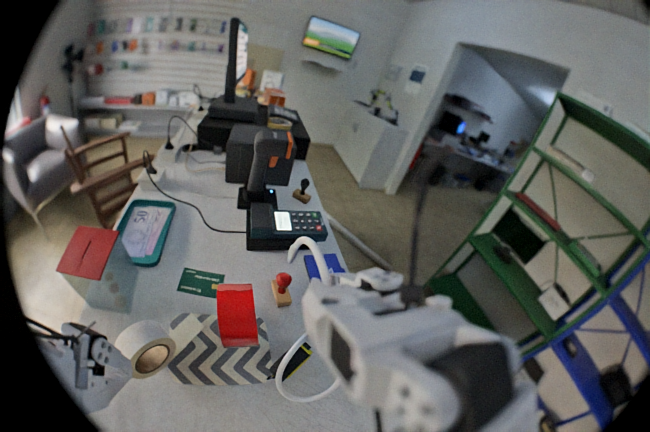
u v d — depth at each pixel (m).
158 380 0.145
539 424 0.494
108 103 1.536
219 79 2.315
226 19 1.859
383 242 2.046
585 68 0.779
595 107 0.646
